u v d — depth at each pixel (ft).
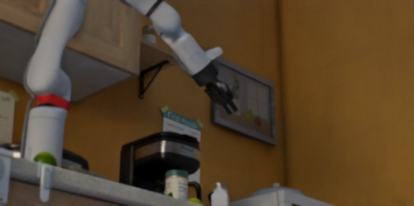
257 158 10.145
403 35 9.745
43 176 4.780
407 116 9.348
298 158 10.481
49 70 5.647
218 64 9.936
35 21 6.414
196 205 5.882
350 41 10.384
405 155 9.209
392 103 9.570
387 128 9.518
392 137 9.424
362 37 10.245
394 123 9.461
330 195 9.885
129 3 6.435
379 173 9.415
